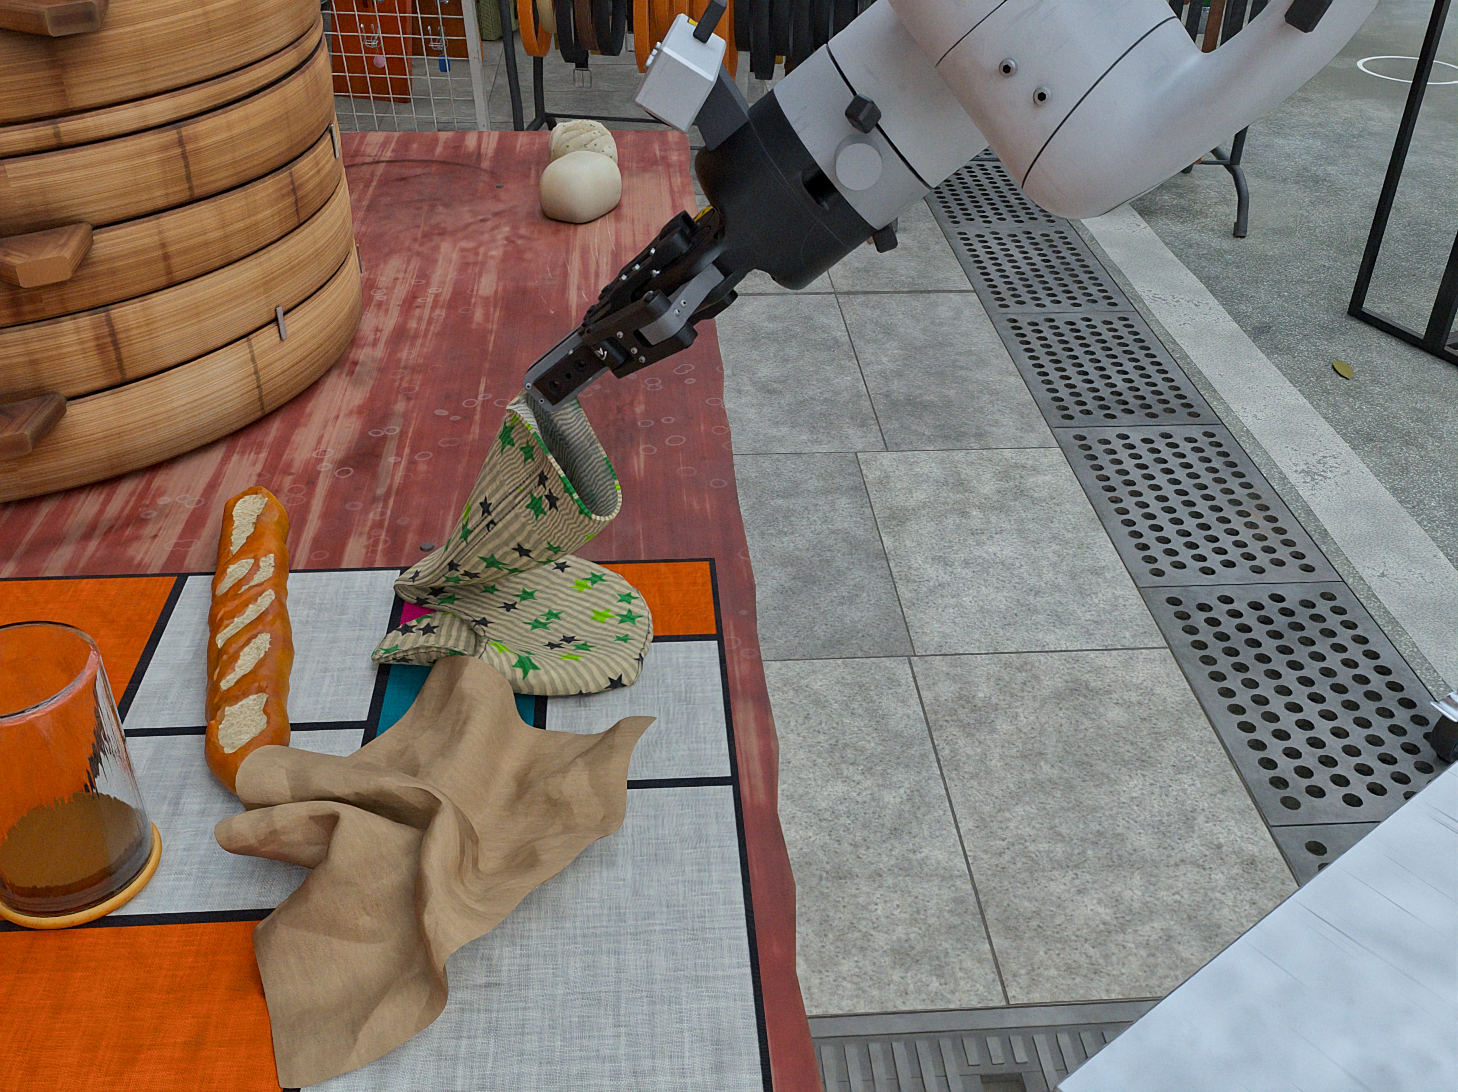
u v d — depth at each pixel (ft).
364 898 1.792
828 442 7.641
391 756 2.140
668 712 2.255
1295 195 11.143
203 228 2.727
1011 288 9.506
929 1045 4.400
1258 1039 1.860
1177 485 7.309
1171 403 8.091
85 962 1.818
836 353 8.583
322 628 2.430
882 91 1.785
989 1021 4.468
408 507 2.780
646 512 2.777
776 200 1.852
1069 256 9.982
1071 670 5.989
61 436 2.698
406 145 4.708
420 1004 1.718
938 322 8.992
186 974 1.805
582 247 3.958
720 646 2.403
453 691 2.140
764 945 1.867
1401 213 10.828
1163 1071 1.816
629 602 2.484
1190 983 1.936
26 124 2.413
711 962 1.833
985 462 7.481
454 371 3.289
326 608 2.479
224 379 2.892
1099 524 6.977
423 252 3.909
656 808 2.071
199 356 2.843
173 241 2.681
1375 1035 1.868
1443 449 7.673
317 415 3.096
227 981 1.796
